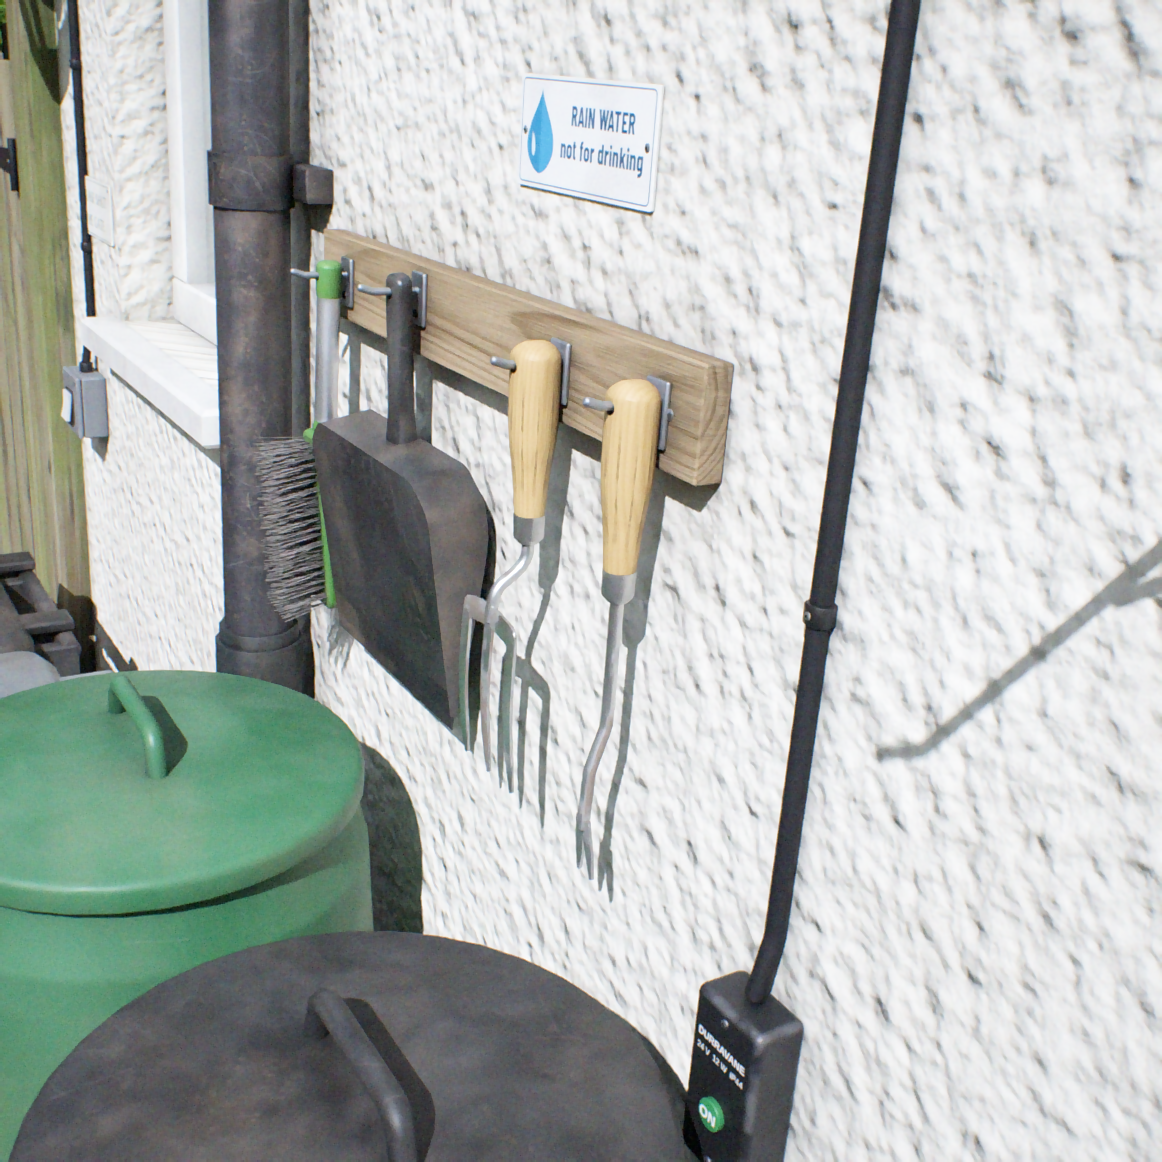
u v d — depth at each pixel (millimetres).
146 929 940
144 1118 704
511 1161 689
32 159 2056
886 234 639
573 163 860
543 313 883
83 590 2321
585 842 865
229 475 1284
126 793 993
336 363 1157
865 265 641
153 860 939
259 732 1099
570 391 867
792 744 733
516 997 820
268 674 1344
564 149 867
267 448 1178
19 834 951
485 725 933
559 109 865
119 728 1082
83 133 1938
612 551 796
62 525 2265
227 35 1143
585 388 851
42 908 916
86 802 981
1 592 1983
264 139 1173
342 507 1127
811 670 714
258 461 1178
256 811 1001
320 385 1159
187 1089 720
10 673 1700
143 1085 728
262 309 1224
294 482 1181
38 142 2053
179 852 949
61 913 917
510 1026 788
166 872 931
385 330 1098
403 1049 757
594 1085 755
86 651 2360
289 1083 726
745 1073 772
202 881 936
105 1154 684
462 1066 748
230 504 1293
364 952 855
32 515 2436
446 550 988
